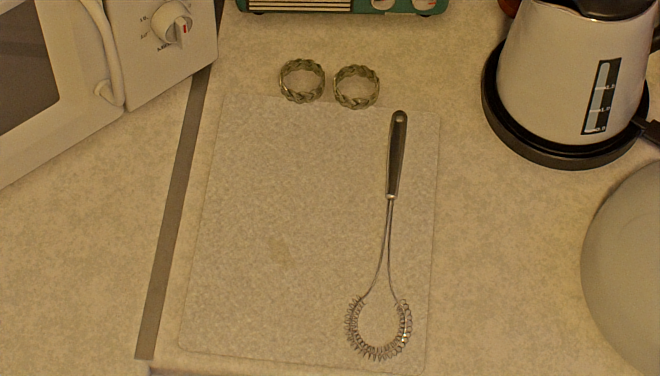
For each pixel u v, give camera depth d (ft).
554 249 3.941
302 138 4.182
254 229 3.954
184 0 3.968
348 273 3.861
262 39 4.460
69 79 3.856
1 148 3.845
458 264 3.900
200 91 4.302
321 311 3.775
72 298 3.786
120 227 3.953
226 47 4.433
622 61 3.805
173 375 3.714
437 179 4.102
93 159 4.115
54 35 3.674
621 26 3.684
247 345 3.696
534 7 3.767
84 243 3.911
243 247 3.911
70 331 3.714
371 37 4.478
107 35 3.578
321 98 4.301
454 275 3.875
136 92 4.120
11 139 3.858
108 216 3.977
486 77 4.287
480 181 4.100
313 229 3.959
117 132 4.187
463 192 4.071
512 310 3.800
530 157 4.131
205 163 4.119
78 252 3.890
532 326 3.766
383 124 4.227
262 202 4.019
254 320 3.750
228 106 4.258
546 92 3.942
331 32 4.489
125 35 3.875
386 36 4.483
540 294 3.837
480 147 4.186
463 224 3.994
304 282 3.837
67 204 4.001
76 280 3.826
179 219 3.975
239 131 4.194
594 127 4.006
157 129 4.200
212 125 4.217
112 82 3.753
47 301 3.776
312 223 3.973
